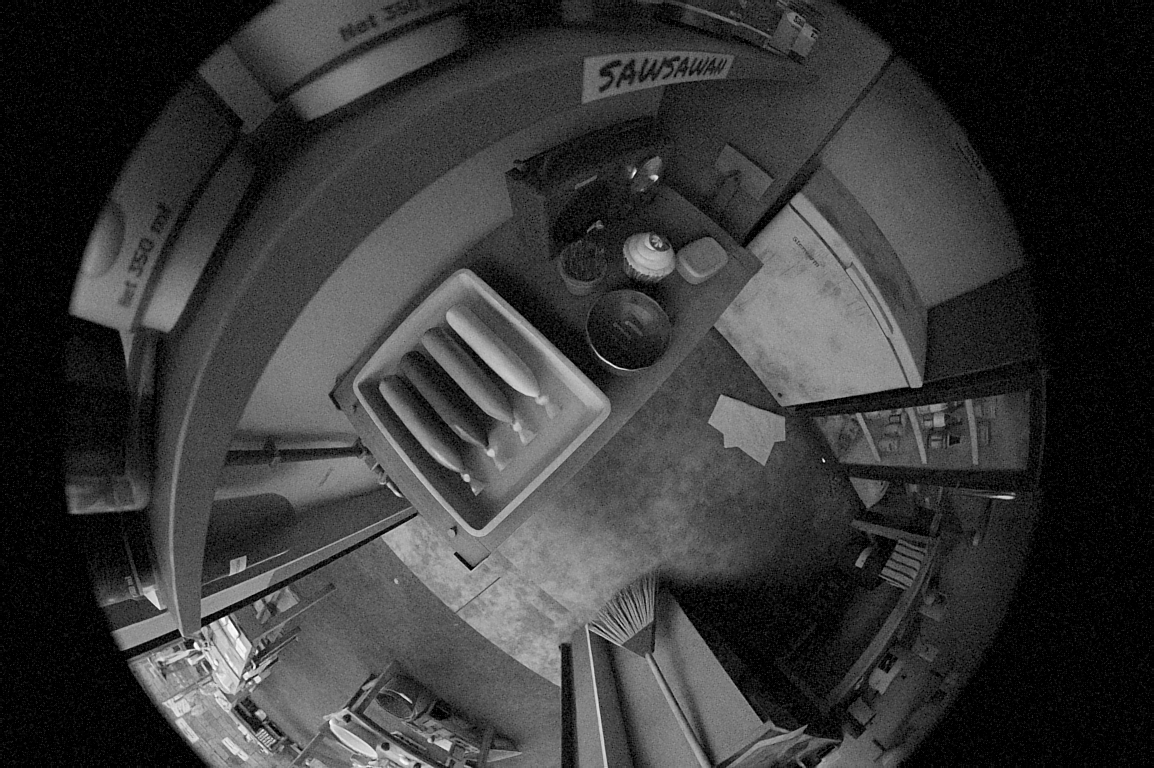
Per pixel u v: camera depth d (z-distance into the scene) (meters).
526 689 1.105
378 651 1.125
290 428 0.310
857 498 1.151
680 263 0.323
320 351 0.281
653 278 0.310
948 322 0.281
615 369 0.307
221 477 0.209
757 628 1.105
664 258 0.289
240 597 0.224
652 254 0.285
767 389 1.222
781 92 0.130
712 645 0.961
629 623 0.953
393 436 0.298
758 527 1.165
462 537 0.319
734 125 0.244
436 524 0.321
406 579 1.171
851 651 0.637
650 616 0.891
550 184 0.222
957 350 0.234
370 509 0.718
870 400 0.628
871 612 0.711
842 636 0.788
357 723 0.567
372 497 0.769
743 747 0.237
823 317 0.643
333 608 1.150
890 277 0.395
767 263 0.703
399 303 0.348
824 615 0.877
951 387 0.252
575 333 0.337
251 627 0.496
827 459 1.043
